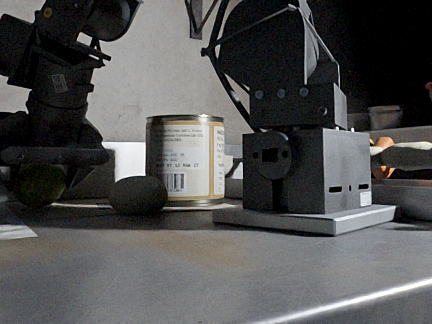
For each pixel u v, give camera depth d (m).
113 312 0.154
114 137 0.738
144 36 0.783
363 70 1.088
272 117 0.366
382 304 0.177
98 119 0.726
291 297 0.170
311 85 0.359
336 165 0.353
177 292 0.178
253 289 0.181
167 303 0.164
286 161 0.345
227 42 0.386
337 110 0.366
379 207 0.384
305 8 0.422
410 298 0.186
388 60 1.143
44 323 0.144
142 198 0.443
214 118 0.547
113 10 0.476
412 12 1.218
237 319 0.146
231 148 0.840
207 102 0.841
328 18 1.038
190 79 0.825
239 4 0.386
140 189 0.444
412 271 0.209
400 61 1.170
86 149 0.496
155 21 0.797
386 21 1.153
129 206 0.443
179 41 0.820
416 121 0.678
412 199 0.394
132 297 0.171
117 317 0.149
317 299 0.167
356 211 0.354
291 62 0.366
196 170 0.522
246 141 0.389
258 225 0.350
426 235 0.311
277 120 0.365
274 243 0.285
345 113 0.420
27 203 0.517
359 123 0.780
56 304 0.164
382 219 0.368
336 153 0.354
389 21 1.160
